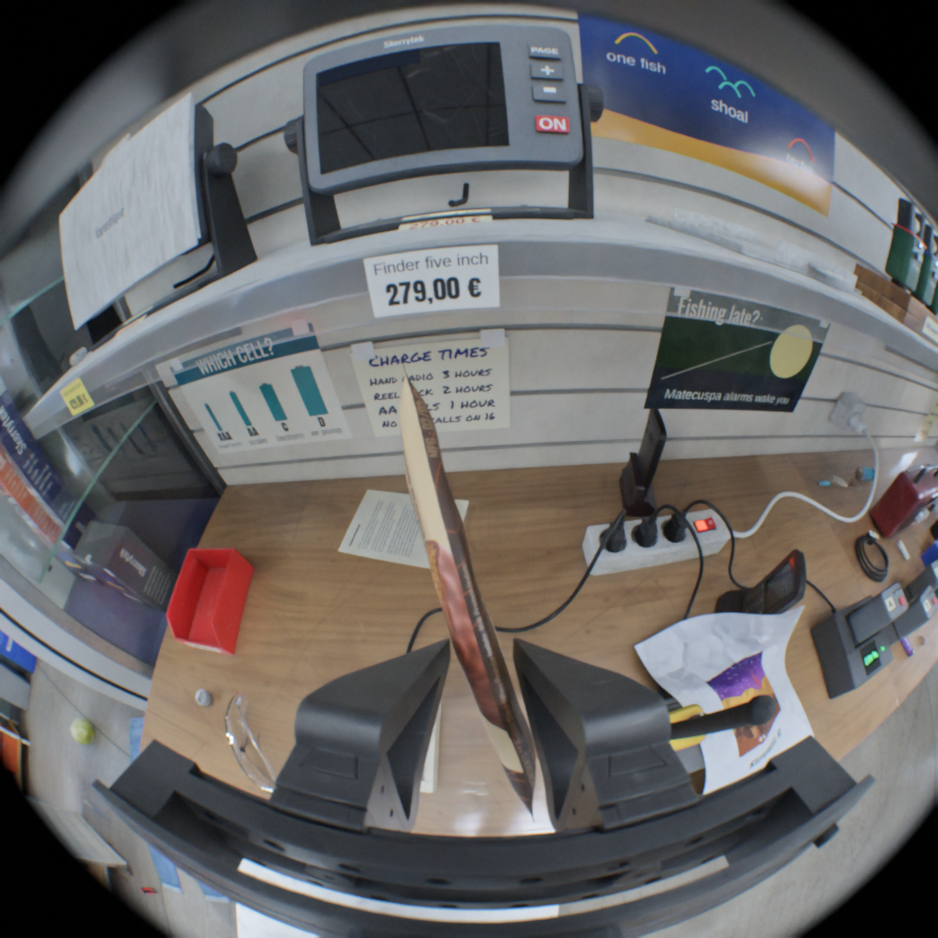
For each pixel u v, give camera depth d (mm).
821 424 508
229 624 374
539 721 90
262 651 373
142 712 828
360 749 51
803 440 543
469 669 103
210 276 210
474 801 253
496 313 396
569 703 63
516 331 414
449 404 490
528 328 416
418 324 403
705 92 159
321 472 586
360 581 453
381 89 122
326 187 166
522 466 586
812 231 256
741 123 175
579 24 122
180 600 374
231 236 198
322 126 135
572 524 501
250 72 127
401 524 520
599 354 436
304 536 511
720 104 165
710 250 135
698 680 282
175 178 124
